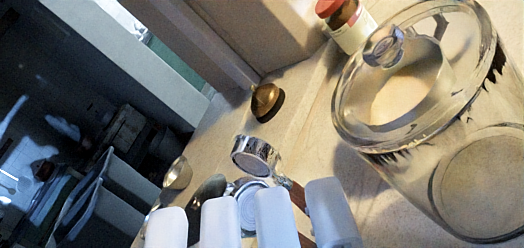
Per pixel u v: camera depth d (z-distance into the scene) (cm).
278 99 83.0
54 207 356.9
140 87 359.0
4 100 389.9
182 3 87.8
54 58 412.8
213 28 92.1
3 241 368.2
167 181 99.5
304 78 81.9
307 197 14.3
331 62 85.2
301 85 81.2
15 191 386.0
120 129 396.6
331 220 13.0
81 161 417.0
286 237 12.7
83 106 431.8
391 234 51.4
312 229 13.6
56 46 378.1
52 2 314.7
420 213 49.9
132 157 398.2
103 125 412.1
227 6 85.1
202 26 90.3
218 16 89.7
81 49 351.8
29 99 402.5
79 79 431.2
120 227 204.9
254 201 14.4
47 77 413.3
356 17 74.6
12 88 394.5
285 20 81.2
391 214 53.1
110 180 221.6
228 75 107.1
